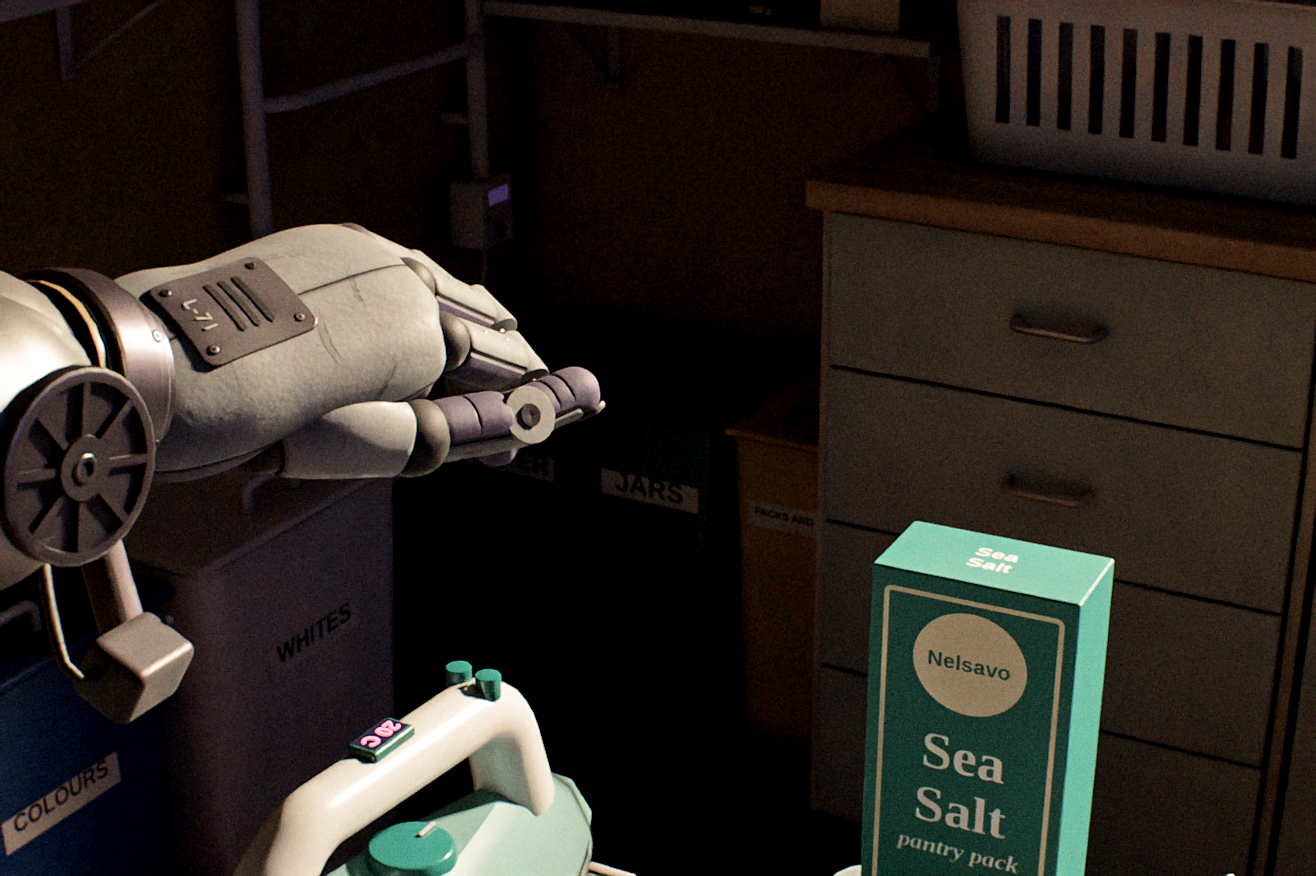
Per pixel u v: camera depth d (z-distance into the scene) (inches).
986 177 87.28
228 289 23.25
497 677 36.40
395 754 34.28
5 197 87.41
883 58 109.97
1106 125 85.52
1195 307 81.50
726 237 118.50
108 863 79.72
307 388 23.12
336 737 92.46
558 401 25.80
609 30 117.28
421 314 24.31
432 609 123.34
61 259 91.19
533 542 115.27
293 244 24.29
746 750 111.94
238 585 83.66
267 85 101.62
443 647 123.24
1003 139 88.02
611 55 117.78
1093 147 86.22
